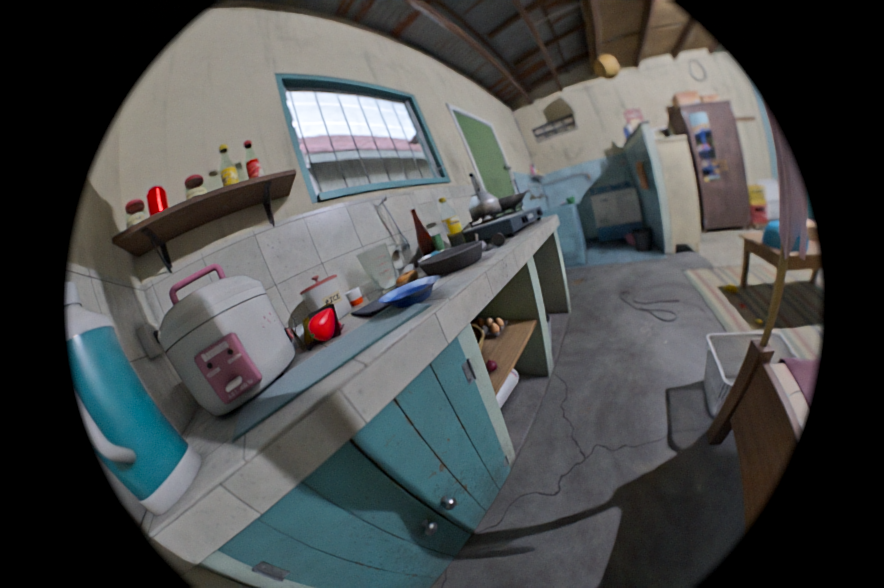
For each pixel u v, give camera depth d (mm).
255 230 540
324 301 583
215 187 413
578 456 610
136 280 223
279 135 555
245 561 84
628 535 267
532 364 1053
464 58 1493
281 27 360
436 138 1266
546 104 2463
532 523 455
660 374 698
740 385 229
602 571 213
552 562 307
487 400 548
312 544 164
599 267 2095
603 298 1521
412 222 1079
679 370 642
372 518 248
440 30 1022
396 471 299
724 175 1023
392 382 296
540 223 1055
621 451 531
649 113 1561
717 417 309
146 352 199
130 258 202
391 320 394
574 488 506
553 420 819
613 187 2500
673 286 1163
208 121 323
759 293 510
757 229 894
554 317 1512
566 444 683
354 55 731
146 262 256
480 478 488
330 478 217
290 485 165
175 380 279
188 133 279
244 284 278
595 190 2702
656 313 1049
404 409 327
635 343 954
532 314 918
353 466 247
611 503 390
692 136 1112
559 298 1481
